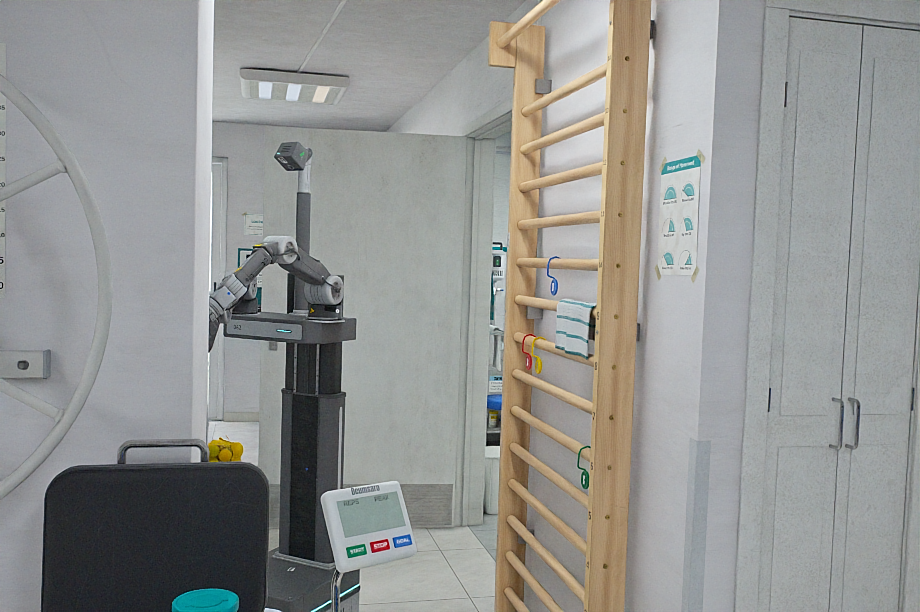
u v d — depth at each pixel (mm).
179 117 1779
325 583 3107
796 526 2187
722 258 2090
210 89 2268
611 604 2423
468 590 3721
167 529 1677
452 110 4830
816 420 2185
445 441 4530
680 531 2180
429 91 5490
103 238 1565
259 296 7243
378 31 4088
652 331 2354
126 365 1785
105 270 1566
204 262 2146
